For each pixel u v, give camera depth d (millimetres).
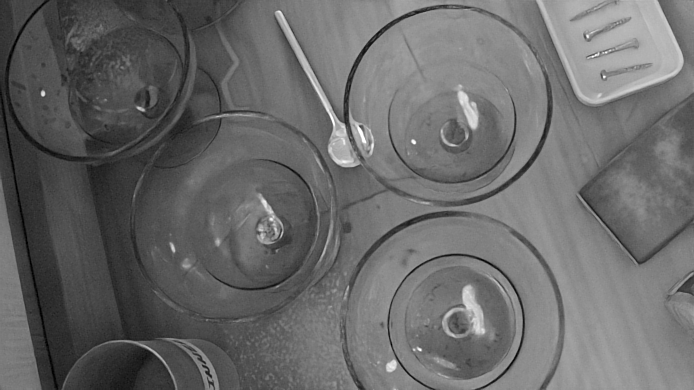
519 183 550
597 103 547
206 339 519
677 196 510
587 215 543
